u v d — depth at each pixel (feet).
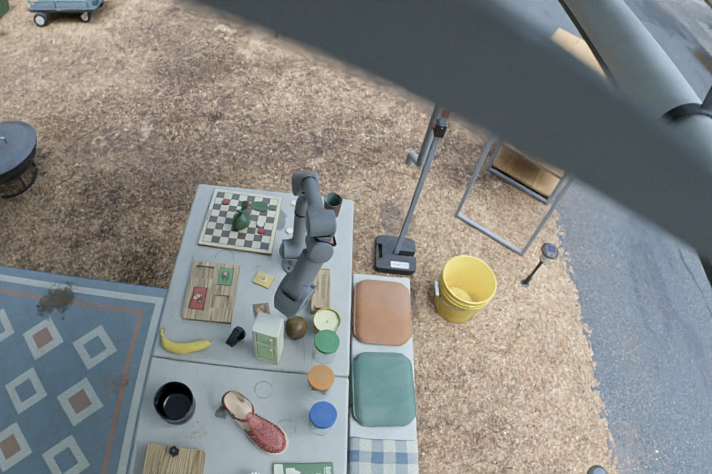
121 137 9.853
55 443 5.925
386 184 10.159
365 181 10.117
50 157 9.196
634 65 2.180
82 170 9.121
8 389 6.211
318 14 0.273
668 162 0.360
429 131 6.913
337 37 0.286
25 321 6.952
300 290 4.187
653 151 0.351
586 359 8.254
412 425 5.725
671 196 0.392
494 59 0.295
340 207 6.142
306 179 4.226
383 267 8.647
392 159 10.665
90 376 6.668
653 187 0.384
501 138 0.348
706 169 0.363
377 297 6.693
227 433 4.409
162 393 4.367
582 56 0.324
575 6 2.771
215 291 5.305
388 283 6.870
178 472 3.973
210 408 4.532
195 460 4.073
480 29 0.278
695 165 0.360
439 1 0.265
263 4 0.267
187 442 4.278
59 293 7.387
